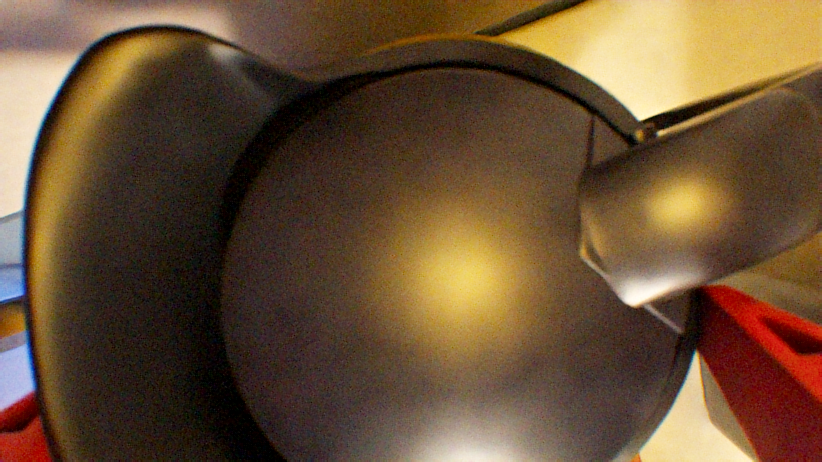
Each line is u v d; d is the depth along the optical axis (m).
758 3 0.276
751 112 0.093
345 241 0.094
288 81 0.094
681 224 0.091
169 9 0.134
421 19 0.218
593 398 0.096
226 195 0.103
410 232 0.093
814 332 0.088
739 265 0.093
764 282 0.221
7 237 0.343
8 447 0.084
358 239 0.093
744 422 0.094
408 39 0.150
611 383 0.097
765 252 0.093
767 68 0.277
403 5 0.194
